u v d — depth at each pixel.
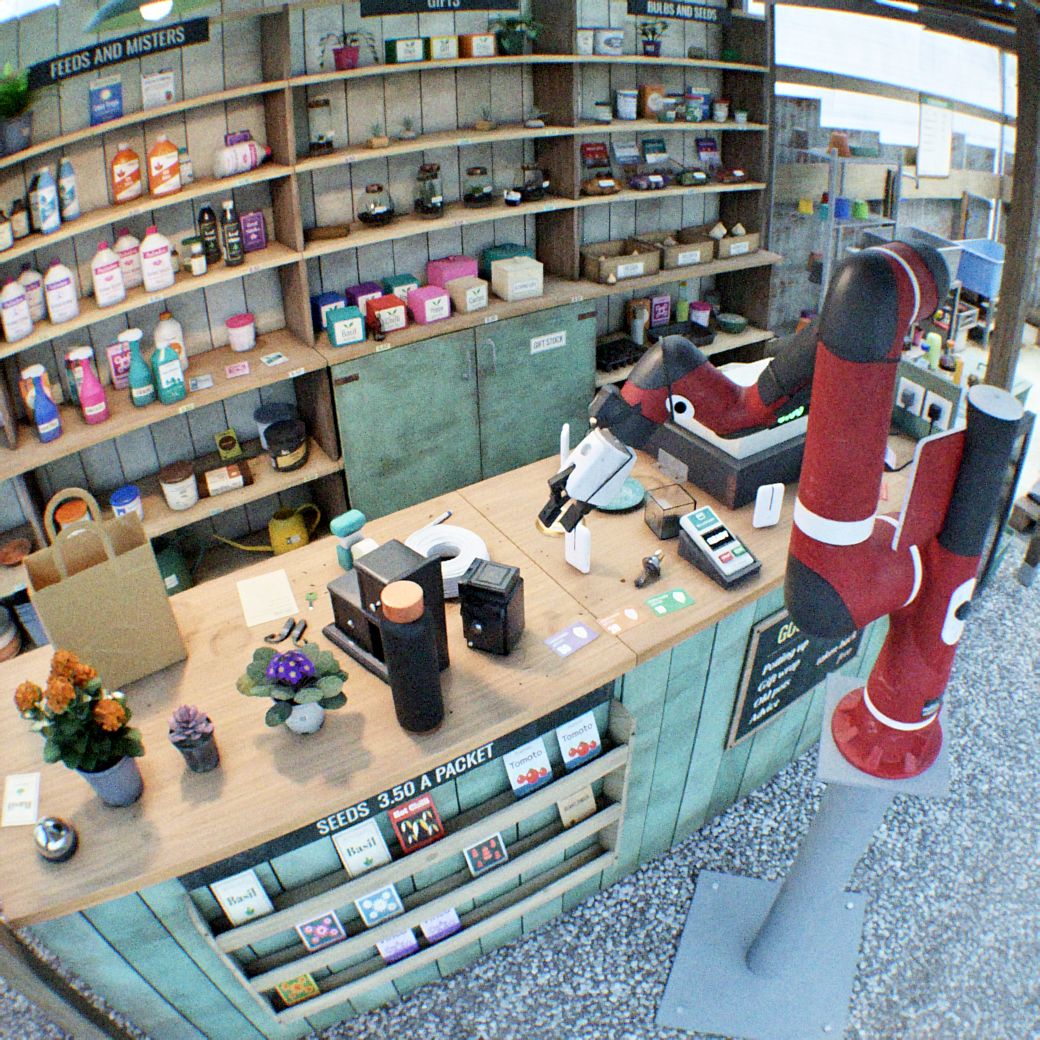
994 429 0.845
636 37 2.987
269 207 2.563
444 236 3.020
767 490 1.641
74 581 1.171
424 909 1.366
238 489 2.665
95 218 2.008
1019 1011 1.395
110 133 2.078
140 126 2.130
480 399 2.966
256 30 2.174
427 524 1.730
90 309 2.184
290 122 2.198
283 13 1.974
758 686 1.786
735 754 1.944
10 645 2.403
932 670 1.049
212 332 2.673
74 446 2.149
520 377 3.021
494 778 1.391
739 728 1.841
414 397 2.801
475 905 1.598
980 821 1.986
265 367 2.521
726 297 3.931
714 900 1.887
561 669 1.369
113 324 2.428
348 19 2.332
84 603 1.199
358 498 2.867
